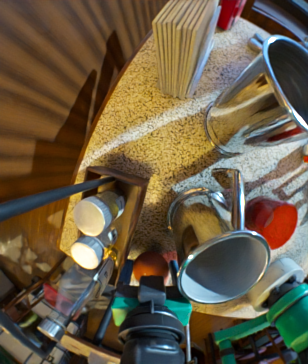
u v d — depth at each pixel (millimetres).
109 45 277
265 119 71
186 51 83
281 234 190
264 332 627
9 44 74
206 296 95
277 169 176
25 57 119
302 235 182
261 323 133
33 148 268
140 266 177
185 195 191
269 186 182
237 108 92
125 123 196
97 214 123
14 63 108
